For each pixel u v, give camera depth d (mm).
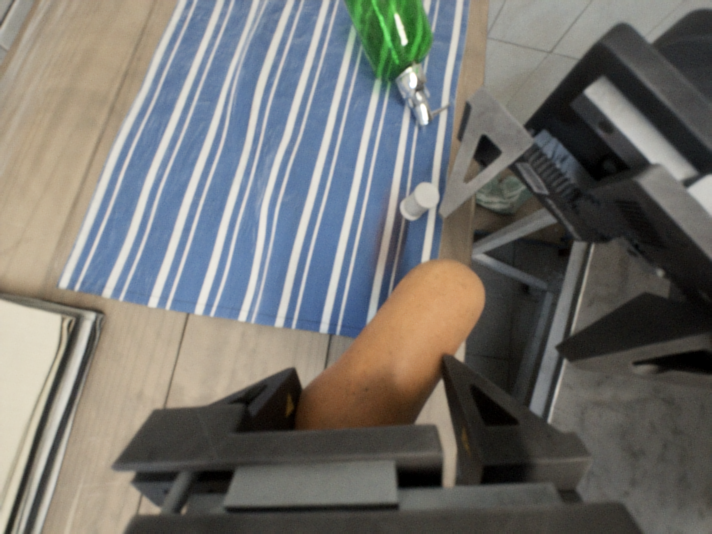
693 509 426
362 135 328
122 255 280
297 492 58
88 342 258
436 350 119
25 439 219
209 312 274
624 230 96
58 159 294
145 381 261
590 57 78
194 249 287
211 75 326
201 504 62
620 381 455
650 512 420
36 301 263
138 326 270
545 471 77
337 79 340
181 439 70
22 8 324
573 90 92
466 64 361
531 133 130
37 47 316
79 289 270
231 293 281
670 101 70
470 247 314
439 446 60
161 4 341
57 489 239
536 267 1285
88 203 288
